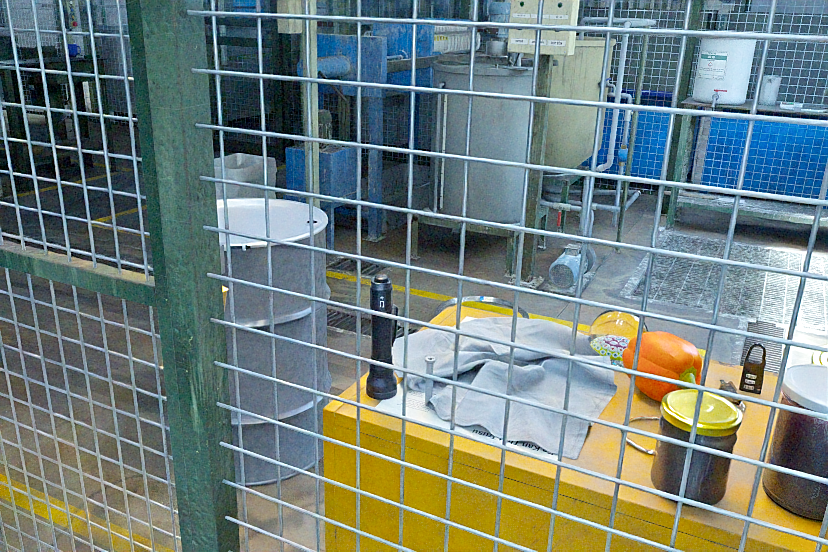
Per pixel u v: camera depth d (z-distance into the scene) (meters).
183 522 0.892
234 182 0.696
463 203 0.598
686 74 4.729
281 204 2.292
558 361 0.895
